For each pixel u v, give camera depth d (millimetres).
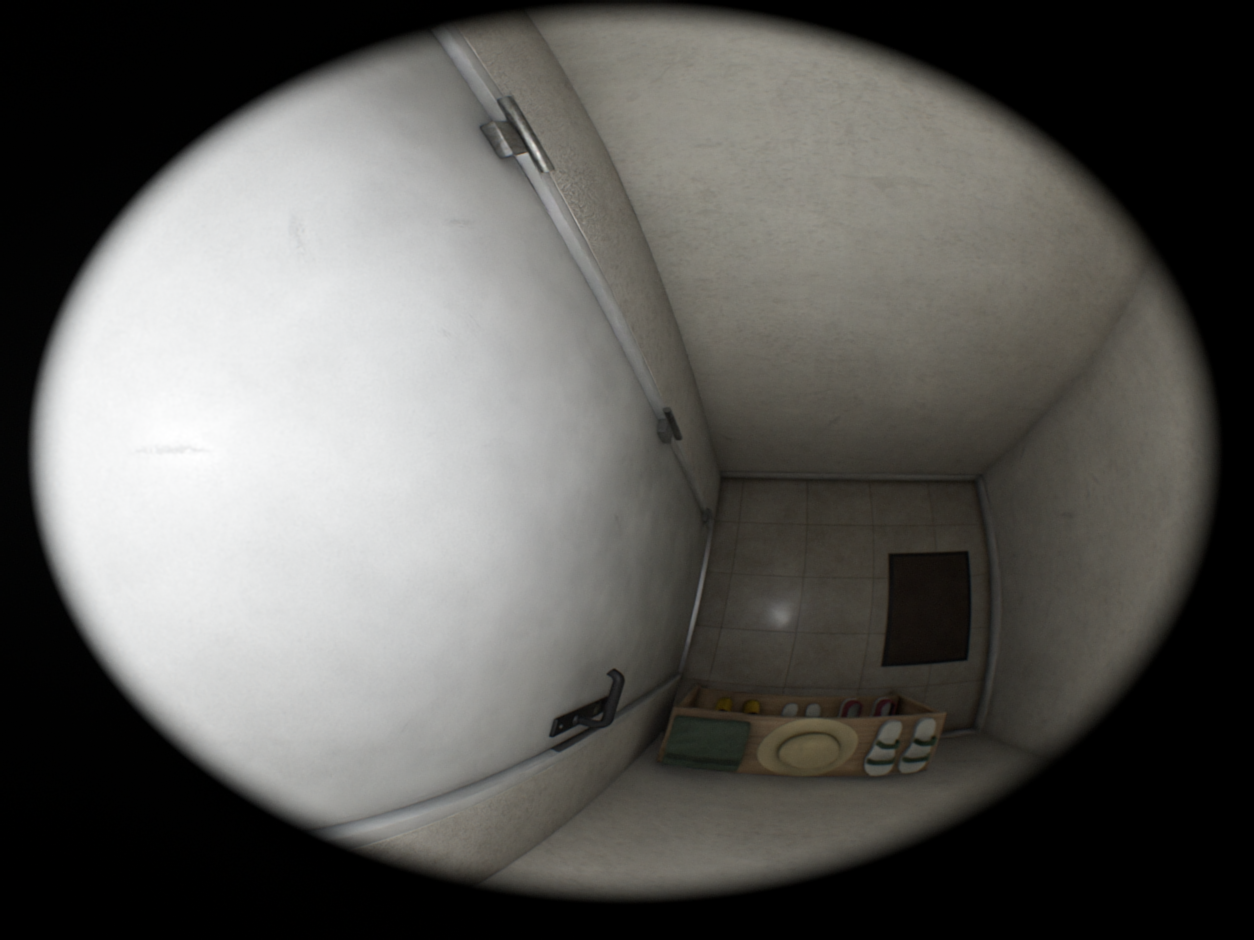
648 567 781
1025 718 433
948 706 776
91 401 51
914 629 1068
